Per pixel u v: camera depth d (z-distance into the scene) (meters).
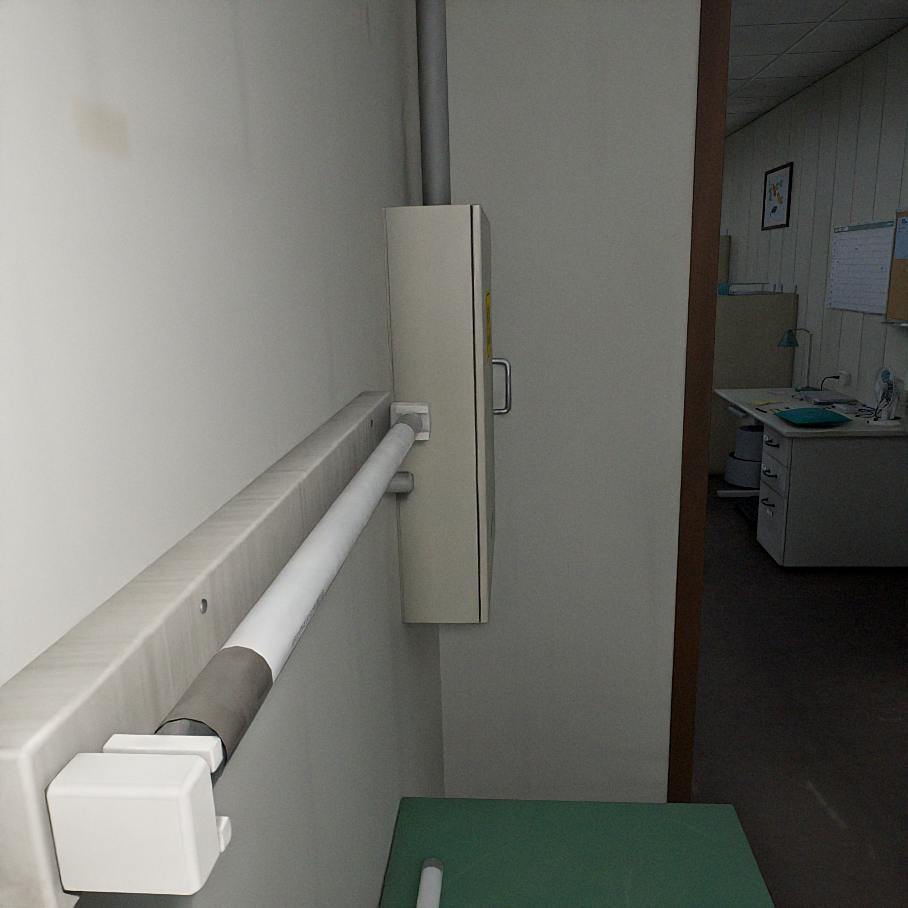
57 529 0.278
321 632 0.652
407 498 1.059
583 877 0.925
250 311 0.484
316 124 0.651
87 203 0.300
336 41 0.728
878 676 2.986
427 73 1.096
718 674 3.036
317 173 0.653
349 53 0.786
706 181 1.374
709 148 1.361
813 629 3.383
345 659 0.742
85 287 0.298
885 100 4.235
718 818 1.016
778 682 2.965
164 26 0.367
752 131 6.595
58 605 0.278
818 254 5.192
